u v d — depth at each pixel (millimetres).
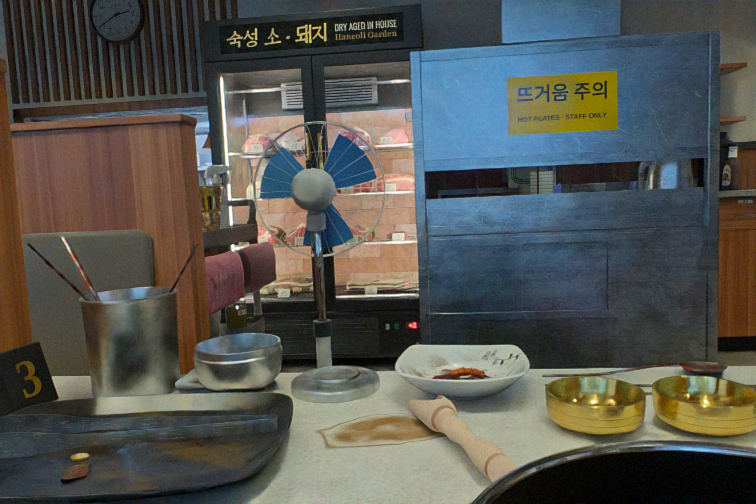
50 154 1288
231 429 514
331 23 3108
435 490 441
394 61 3100
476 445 460
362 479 463
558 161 1650
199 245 1332
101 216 1291
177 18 3808
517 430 544
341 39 3111
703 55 1585
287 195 1634
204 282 1353
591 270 1672
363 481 460
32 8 3927
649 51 1598
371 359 3453
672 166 1684
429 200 1723
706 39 1577
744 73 3534
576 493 421
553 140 1646
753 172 3586
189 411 608
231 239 1853
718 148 1602
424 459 493
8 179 746
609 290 1670
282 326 3316
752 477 412
